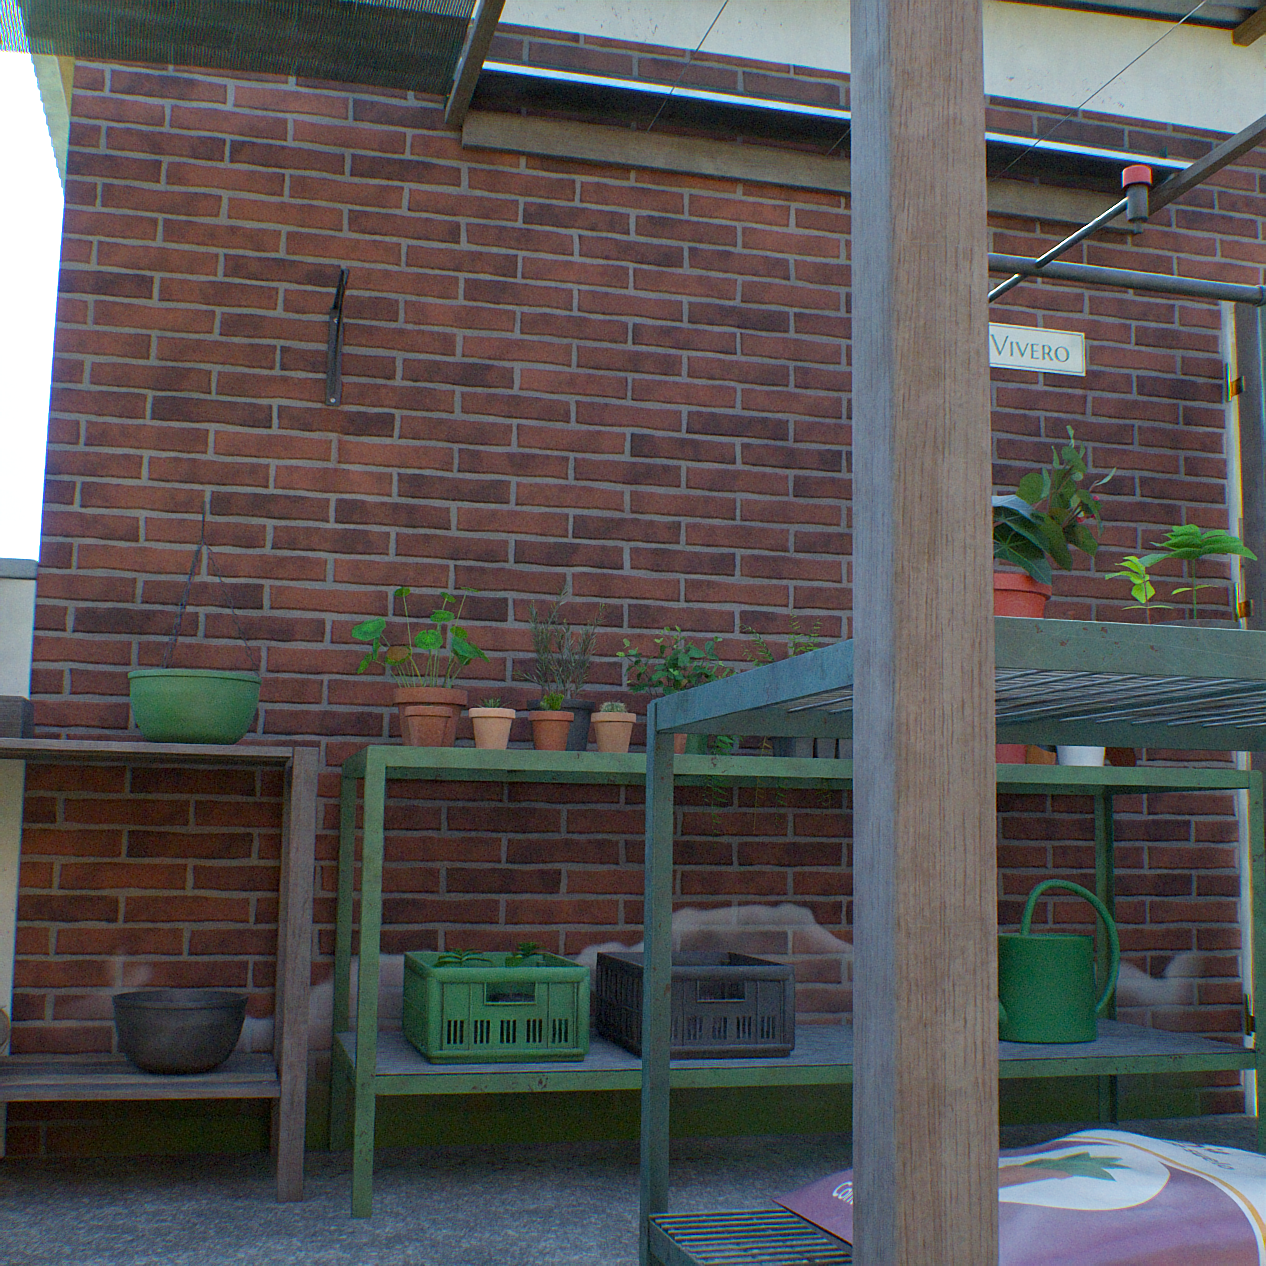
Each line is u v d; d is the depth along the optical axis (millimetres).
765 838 3537
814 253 3740
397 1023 3283
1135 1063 3048
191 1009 2840
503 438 3491
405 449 3431
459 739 3387
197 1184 2875
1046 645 1094
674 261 3646
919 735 971
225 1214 2652
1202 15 4063
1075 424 3868
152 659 3243
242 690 2937
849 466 3698
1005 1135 3494
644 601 3530
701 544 3580
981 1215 945
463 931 3341
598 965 3271
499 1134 3308
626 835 3456
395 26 3103
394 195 3493
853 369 1059
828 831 3577
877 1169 959
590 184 3615
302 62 3257
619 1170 3076
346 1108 3235
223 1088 2744
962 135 1030
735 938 3492
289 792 3237
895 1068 944
